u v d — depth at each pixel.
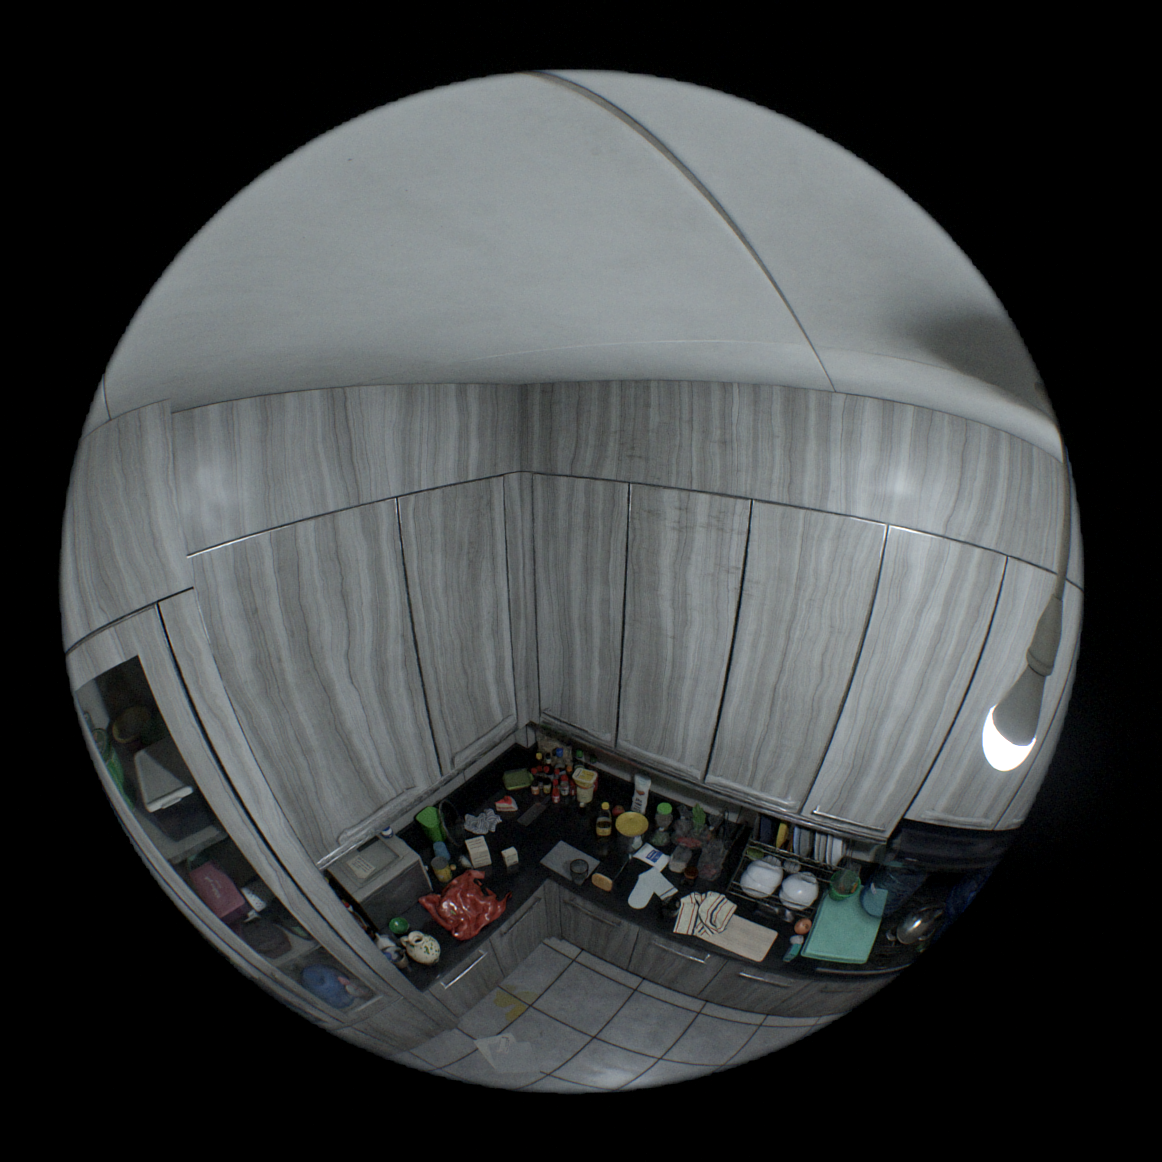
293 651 0.968
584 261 0.228
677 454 1.203
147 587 0.465
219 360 0.334
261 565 0.864
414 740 1.364
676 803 2.022
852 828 1.171
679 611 1.344
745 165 0.096
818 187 0.095
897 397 0.740
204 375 0.381
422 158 0.094
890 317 0.236
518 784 2.258
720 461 1.139
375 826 1.291
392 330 0.396
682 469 1.208
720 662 1.311
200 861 0.828
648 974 1.695
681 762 1.508
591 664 1.609
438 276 0.241
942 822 0.955
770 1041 1.092
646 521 1.318
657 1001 1.618
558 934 2.025
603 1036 1.405
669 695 1.454
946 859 0.843
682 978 1.553
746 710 1.303
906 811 1.044
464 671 1.508
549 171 0.116
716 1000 1.486
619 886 1.693
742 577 1.206
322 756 1.074
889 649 0.997
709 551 1.232
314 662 1.024
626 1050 1.290
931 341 0.255
